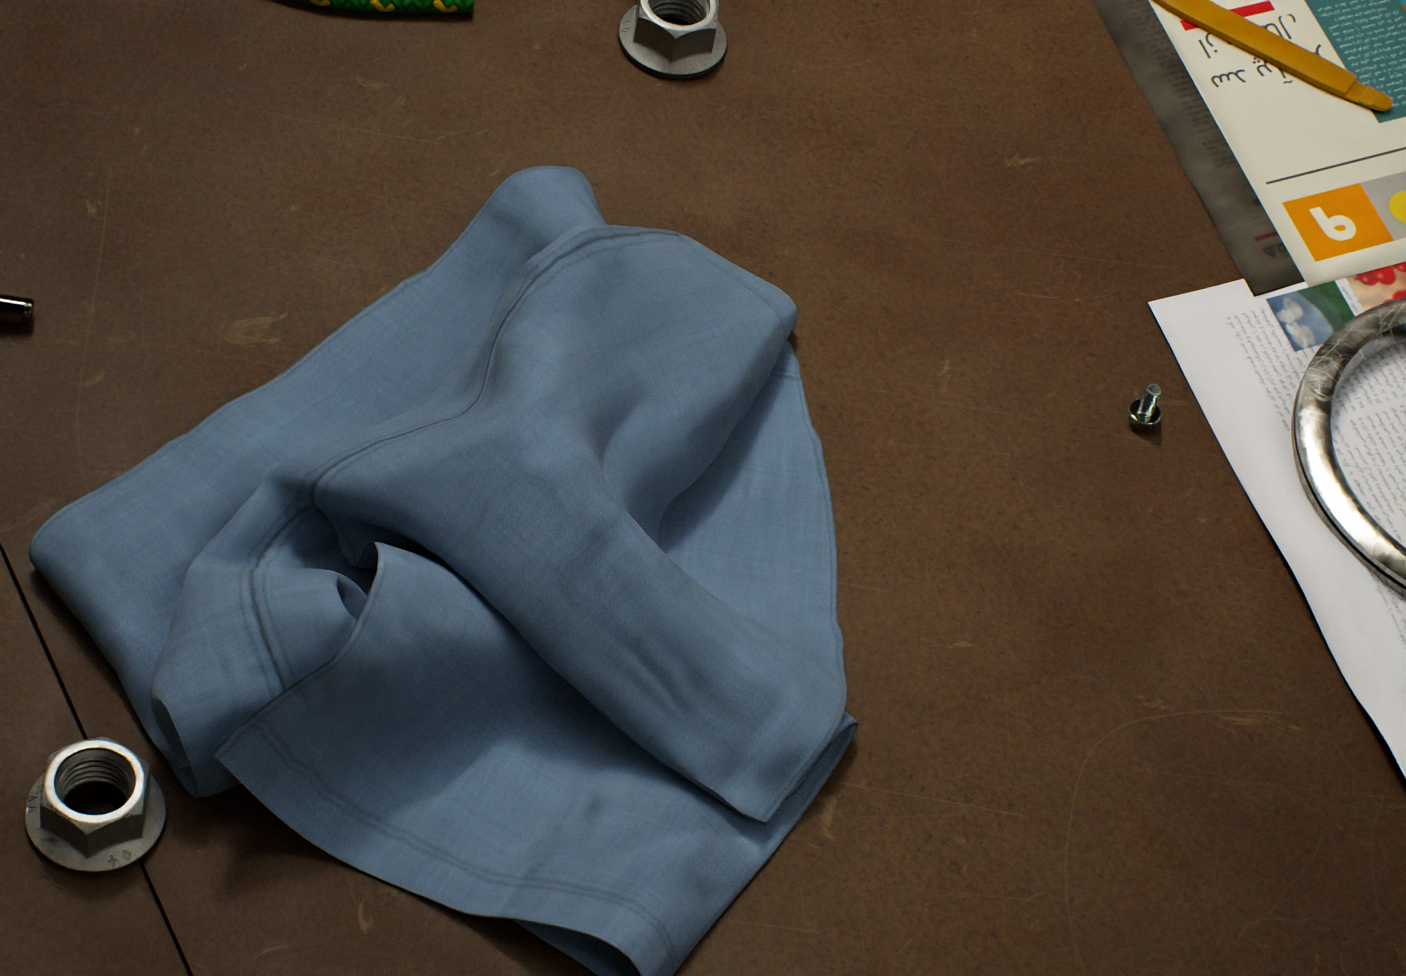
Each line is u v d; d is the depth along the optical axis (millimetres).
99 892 952
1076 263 1187
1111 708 1056
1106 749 1045
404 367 1099
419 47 1206
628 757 1007
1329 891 1023
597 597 988
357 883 968
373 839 974
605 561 989
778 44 1238
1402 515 1131
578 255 1049
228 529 1018
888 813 1015
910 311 1158
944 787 1025
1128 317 1173
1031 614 1076
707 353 1076
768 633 1020
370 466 1005
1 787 969
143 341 1091
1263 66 1275
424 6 1212
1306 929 1012
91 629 999
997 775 1031
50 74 1166
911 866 1003
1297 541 1112
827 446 1110
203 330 1099
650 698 992
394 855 973
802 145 1204
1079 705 1055
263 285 1116
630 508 1041
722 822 994
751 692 997
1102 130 1236
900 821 1014
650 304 1064
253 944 949
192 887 958
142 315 1099
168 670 964
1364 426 1156
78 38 1180
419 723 986
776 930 980
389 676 964
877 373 1136
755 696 997
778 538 1077
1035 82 1248
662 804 988
